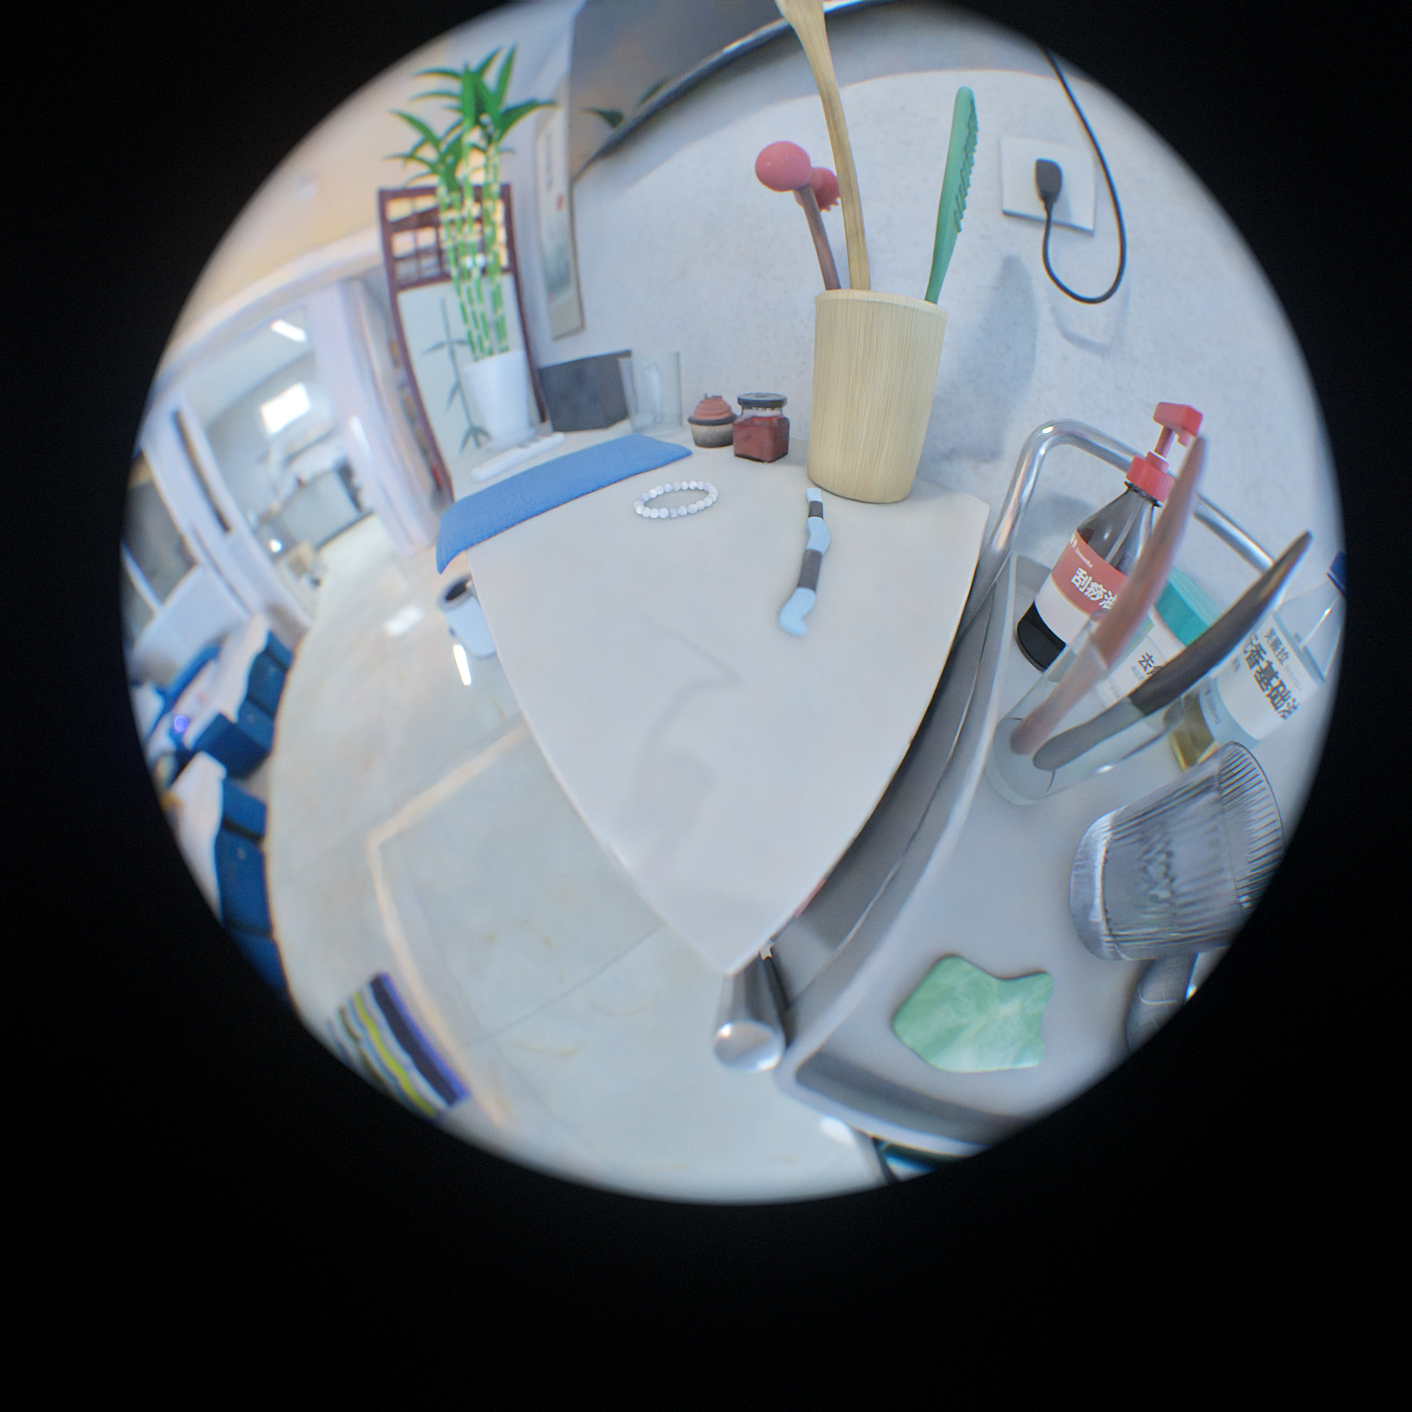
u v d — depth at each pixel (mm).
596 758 111
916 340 168
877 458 234
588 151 222
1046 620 147
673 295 409
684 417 524
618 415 520
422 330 481
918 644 150
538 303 712
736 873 80
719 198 255
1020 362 184
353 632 1121
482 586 192
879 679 136
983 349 203
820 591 182
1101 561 105
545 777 757
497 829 611
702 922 67
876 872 110
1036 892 65
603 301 522
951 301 196
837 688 134
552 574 200
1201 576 103
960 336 211
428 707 872
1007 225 111
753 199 236
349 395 910
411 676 965
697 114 160
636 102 131
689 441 406
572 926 454
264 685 537
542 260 563
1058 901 56
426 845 506
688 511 250
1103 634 67
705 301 382
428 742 767
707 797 101
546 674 141
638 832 90
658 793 102
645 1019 292
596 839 641
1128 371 107
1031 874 73
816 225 170
